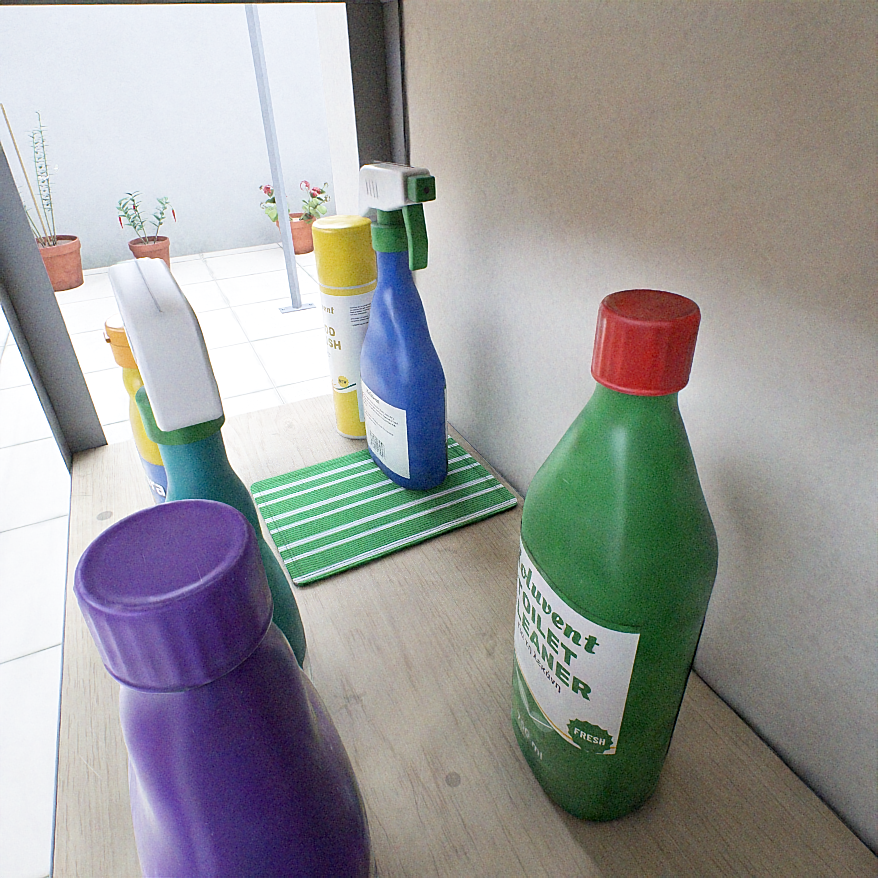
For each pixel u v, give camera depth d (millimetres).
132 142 2893
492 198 499
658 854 311
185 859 145
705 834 318
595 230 396
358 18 577
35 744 936
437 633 433
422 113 574
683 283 341
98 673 413
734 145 293
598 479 239
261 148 3133
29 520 1396
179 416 229
